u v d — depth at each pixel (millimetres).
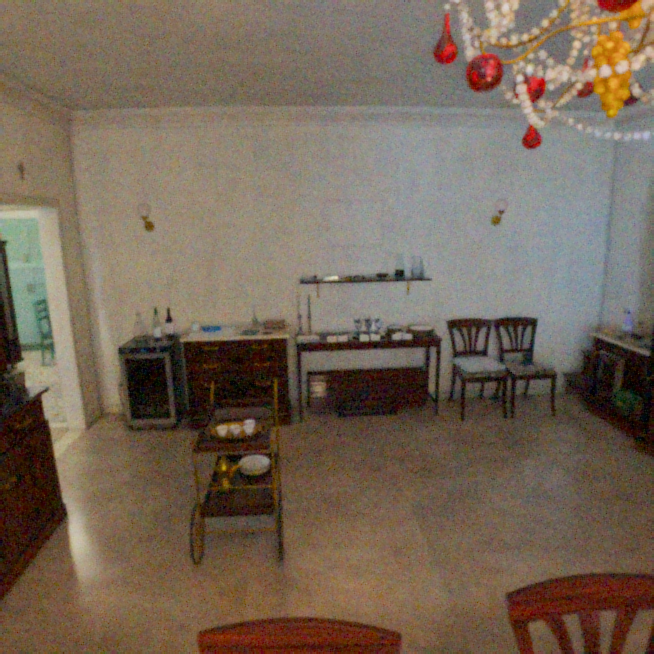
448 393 5047
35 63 2919
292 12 2381
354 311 4783
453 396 5059
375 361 4914
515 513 2995
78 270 4378
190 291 4610
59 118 3986
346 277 4703
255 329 4535
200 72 3273
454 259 4750
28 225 7005
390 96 3998
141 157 4310
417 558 2606
